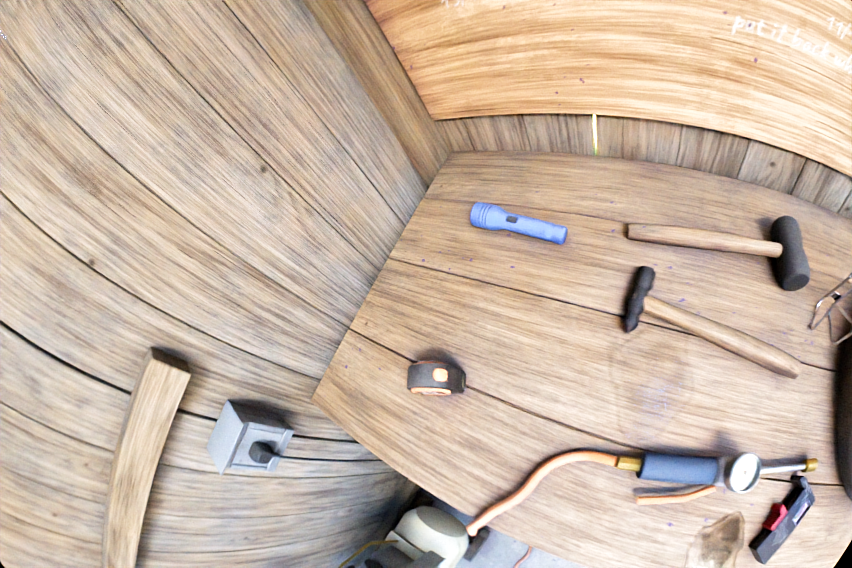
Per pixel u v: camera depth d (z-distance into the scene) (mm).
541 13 293
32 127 105
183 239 336
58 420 164
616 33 260
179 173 310
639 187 405
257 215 426
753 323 219
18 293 126
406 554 641
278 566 537
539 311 394
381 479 887
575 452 270
